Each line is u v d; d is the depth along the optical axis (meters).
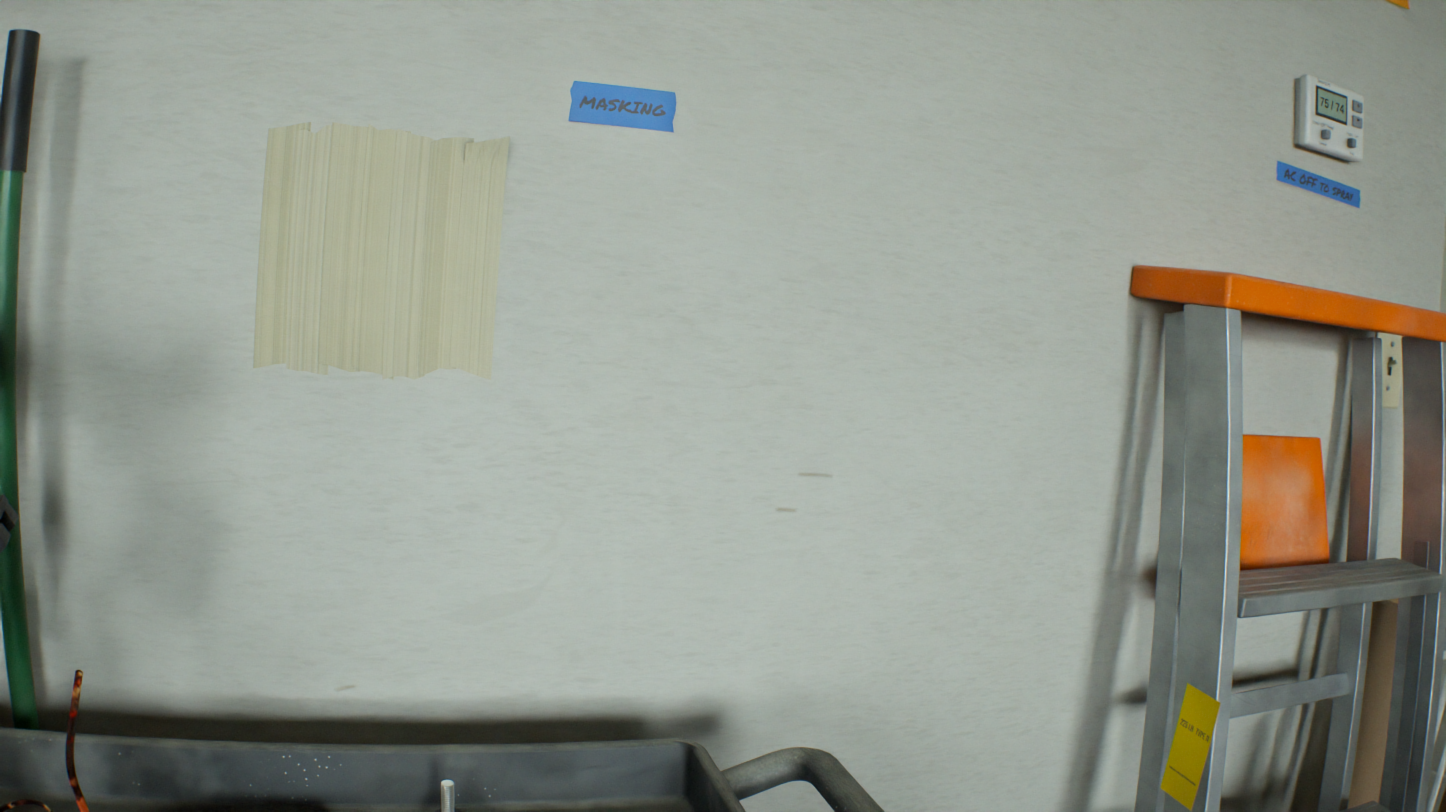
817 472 0.917
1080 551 1.017
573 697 0.878
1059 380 0.981
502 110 0.795
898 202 0.905
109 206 0.713
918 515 0.953
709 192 0.854
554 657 0.868
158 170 0.721
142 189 0.720
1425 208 1.134
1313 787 1.211
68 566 0.737
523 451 0.838
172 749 0.657
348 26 0.750
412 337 0.797
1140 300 1.000
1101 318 0.987
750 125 0.856
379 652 0.823
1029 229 0.949
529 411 0.835
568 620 0.868
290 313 0.767
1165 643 0.955
